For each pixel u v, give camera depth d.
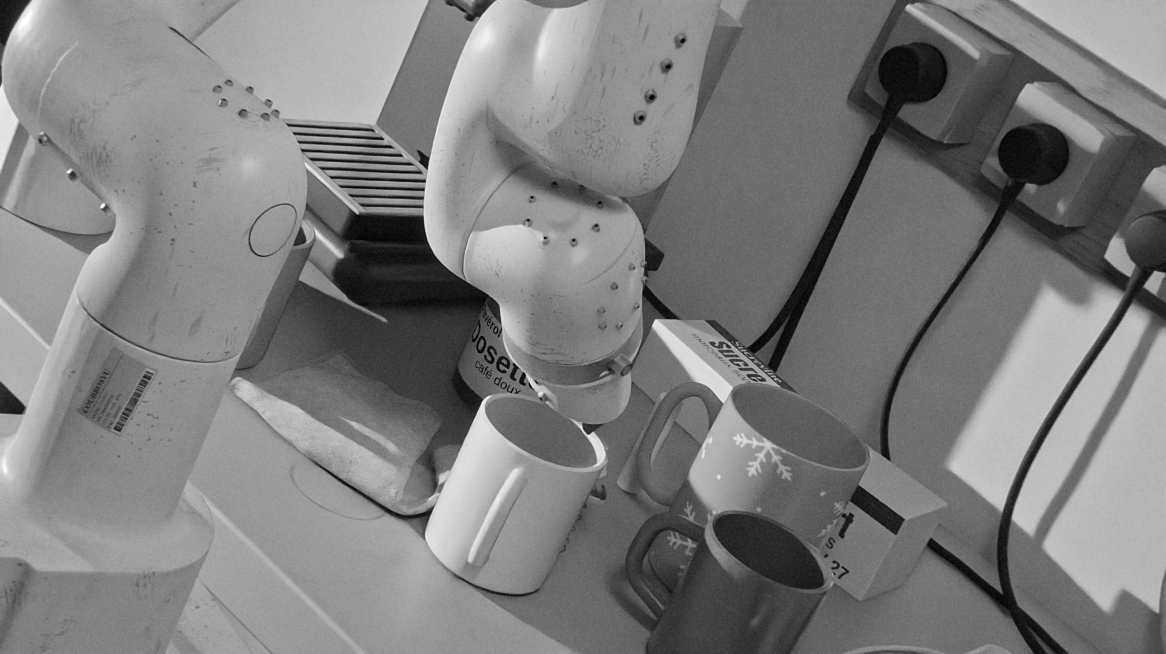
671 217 2.030
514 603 1.517
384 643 1.419
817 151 1.941
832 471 1.561
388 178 1.835
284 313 1.726
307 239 1.622
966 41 1.785
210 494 1.481
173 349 1.137
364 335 1.747
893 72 1.789
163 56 1.140
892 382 1.810
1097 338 1.716
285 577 1.438
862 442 1.616
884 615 1.706
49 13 1.162
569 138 1.303
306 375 1.636
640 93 1.282
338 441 1.561
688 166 2.017
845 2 1.918
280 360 1.663
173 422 1.158
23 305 1.584
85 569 1.152
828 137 1.934
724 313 2.003
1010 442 1.851
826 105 1.934
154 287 1.122
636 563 1.529
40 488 1.171
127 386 1.143
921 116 1.810
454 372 1.756
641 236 1.371
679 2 1.255
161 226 1.113
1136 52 1.773
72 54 1.146
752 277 1.985
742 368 1.836
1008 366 1.849
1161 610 1.696
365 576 1.473
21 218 1.686
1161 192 1.698
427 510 1.551
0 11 2.470
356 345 1.729
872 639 1.668
